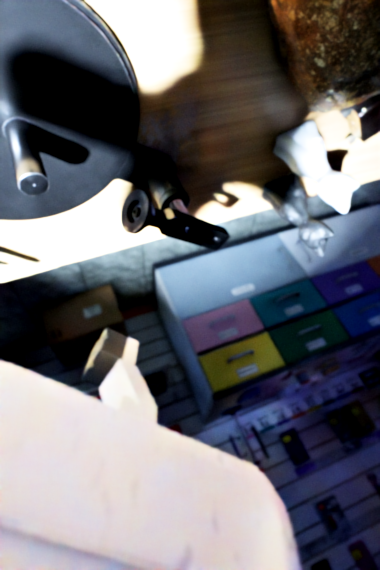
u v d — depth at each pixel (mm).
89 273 1946
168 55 296
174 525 91
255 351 1762
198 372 1779
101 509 85
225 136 384
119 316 1974
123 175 364
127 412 120
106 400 142
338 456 1943
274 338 1803
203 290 1937
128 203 301
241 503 107
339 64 279
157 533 87
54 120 290
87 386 2095
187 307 1878
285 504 1818
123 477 93
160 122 342
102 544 79
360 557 1603
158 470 100
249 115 374
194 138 372
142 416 122
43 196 344
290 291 1955
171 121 346
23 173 247
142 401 127
